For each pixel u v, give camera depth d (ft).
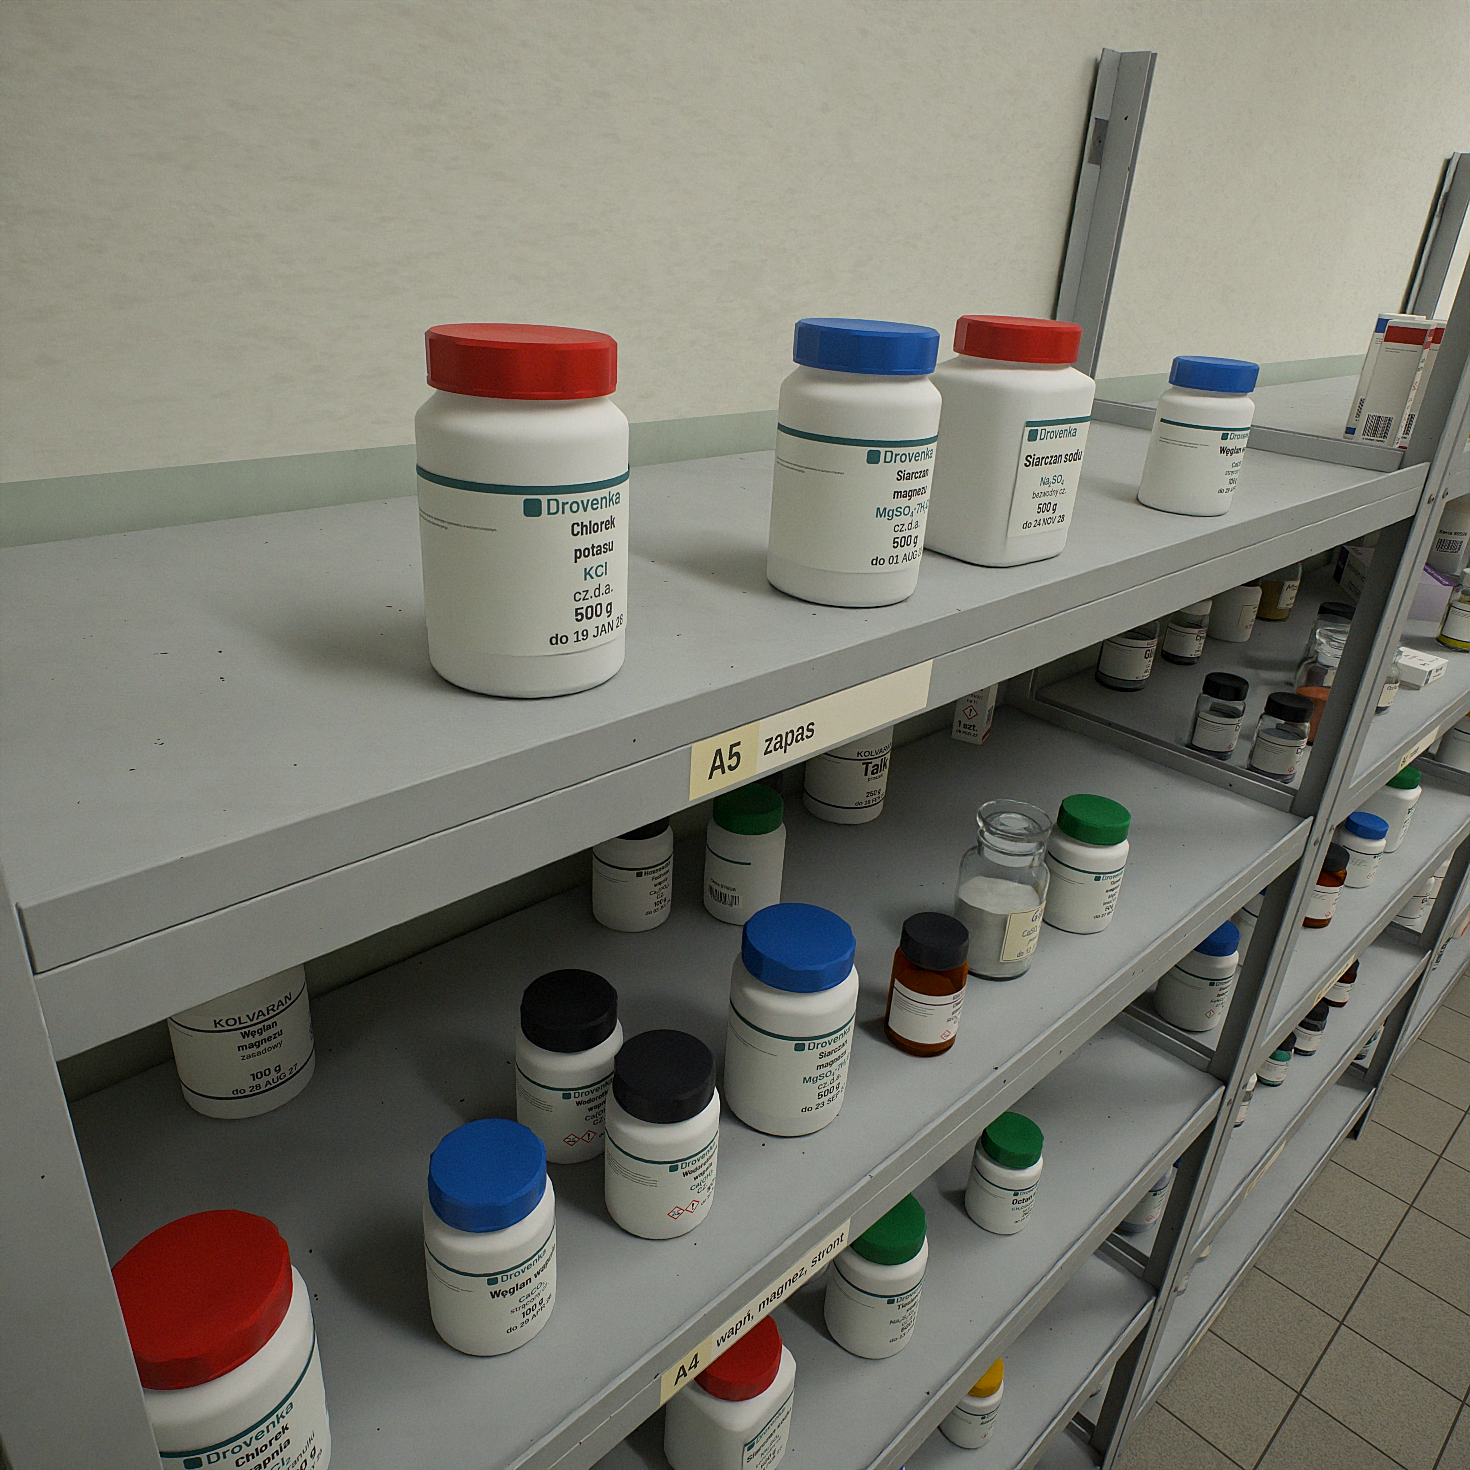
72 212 1.819
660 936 2.974
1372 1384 6.223
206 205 1.952
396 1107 2.360
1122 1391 5.141
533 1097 2.180
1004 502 2.070
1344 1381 6.230
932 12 3.012
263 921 1.013
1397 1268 6.951
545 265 2.459
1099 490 2.864
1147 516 2.623
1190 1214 4.536
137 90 1.823
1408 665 5.052
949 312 3.516
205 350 2.033
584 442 1.318
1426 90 5.571
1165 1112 4.150
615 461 1.373
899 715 1.652
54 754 1.223
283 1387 1.491
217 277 2.004
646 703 1.448
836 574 1.825
